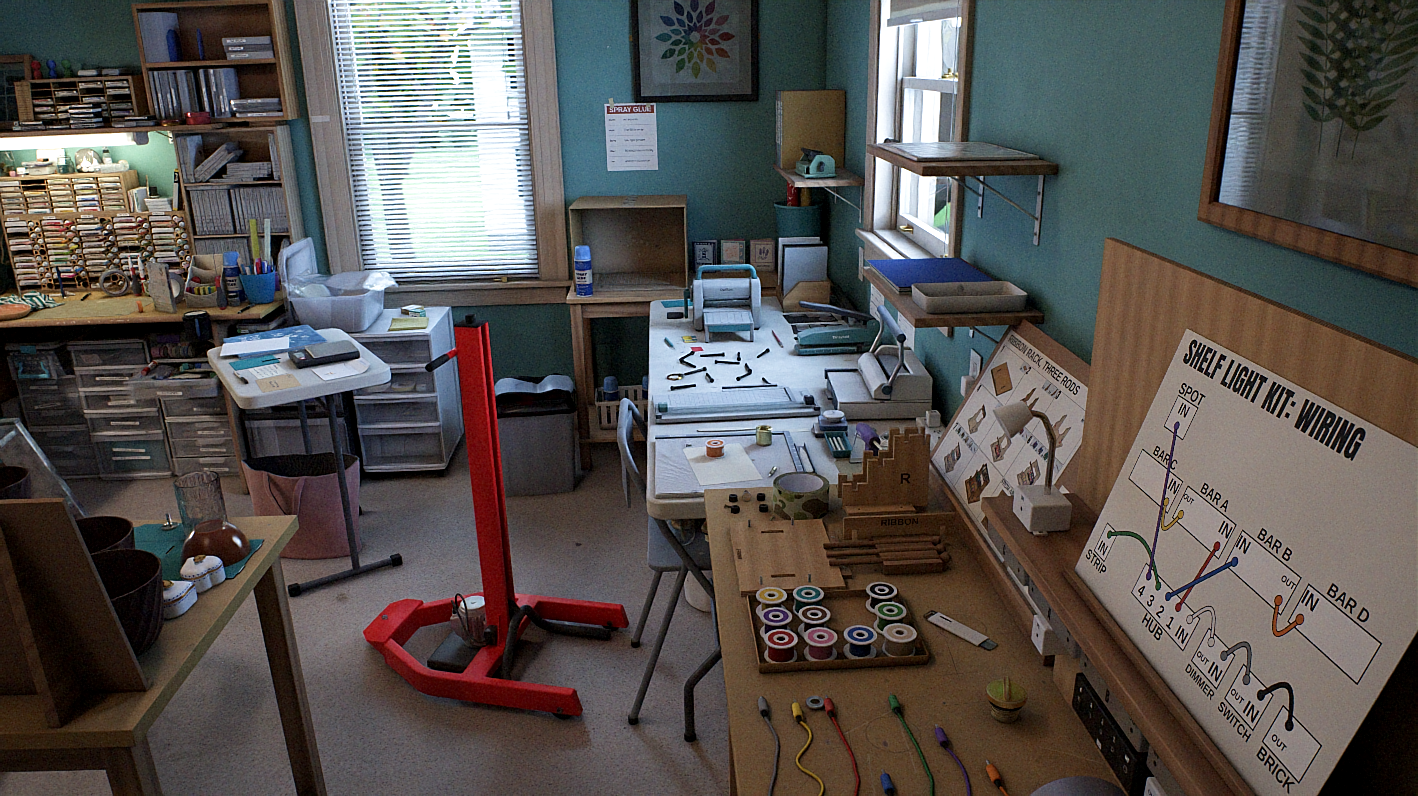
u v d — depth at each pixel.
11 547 1.187
